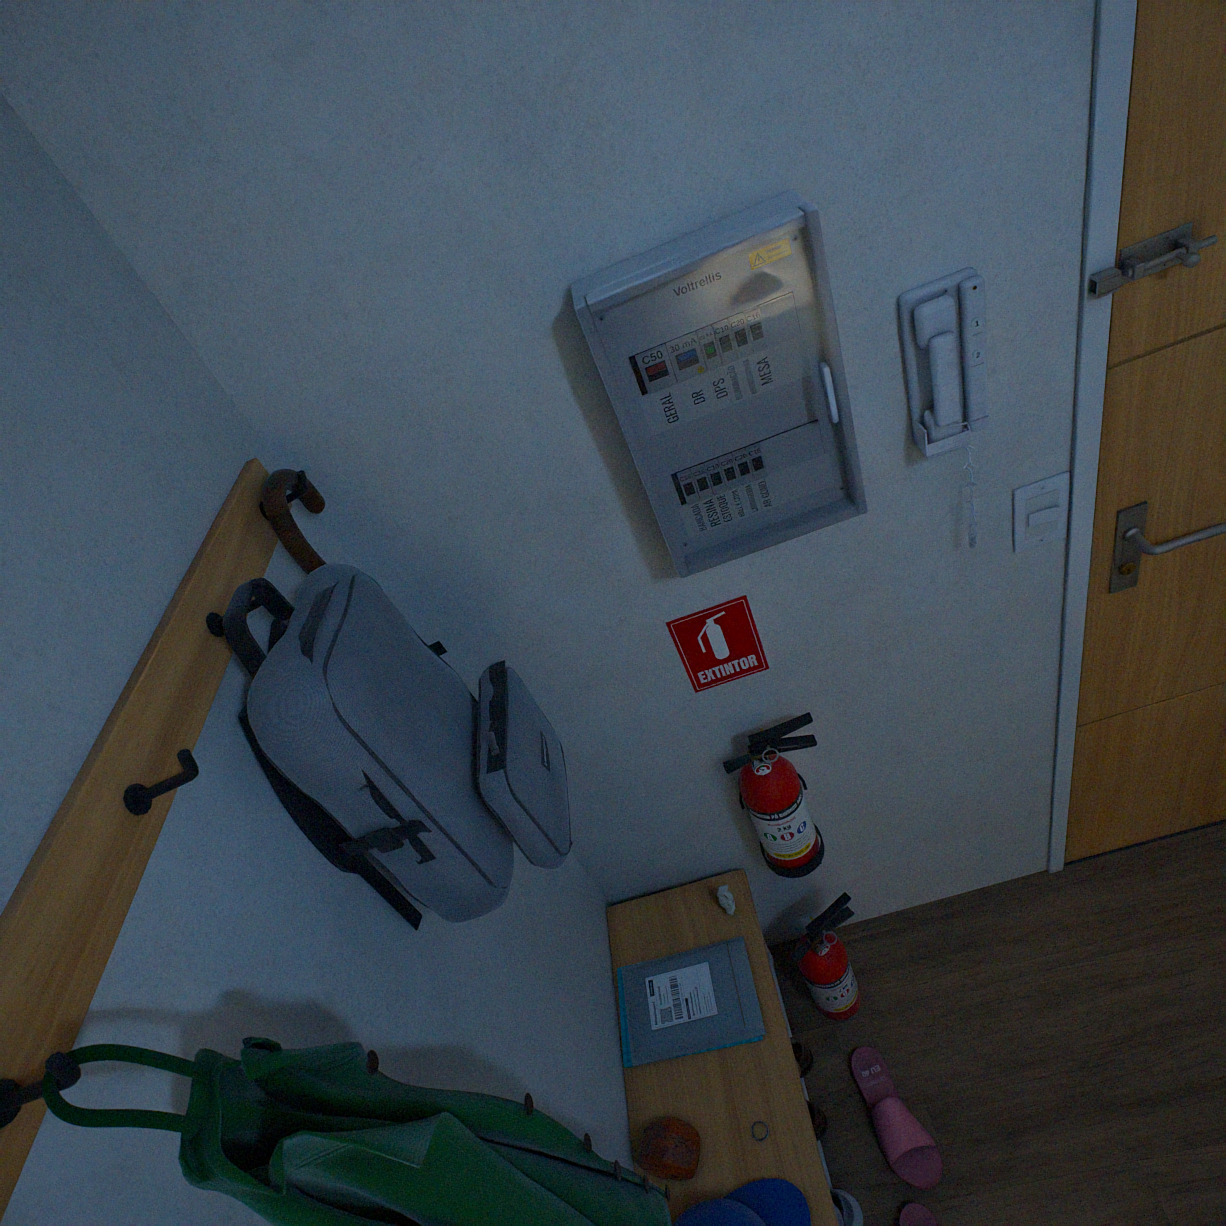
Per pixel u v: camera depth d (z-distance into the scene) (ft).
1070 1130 4.872
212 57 2.271
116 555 2.097
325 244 2.626
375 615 2.525
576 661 4.030
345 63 2.310
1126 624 4.268
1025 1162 4.841
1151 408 3.373
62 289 2.243
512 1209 1.941
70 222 2.379
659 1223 2.693
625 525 3.505
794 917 6.107
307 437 3.076
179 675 2.093
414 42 2.294
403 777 2.341
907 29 2.391
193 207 2.516
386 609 2.606
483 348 2.914
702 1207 3.820
